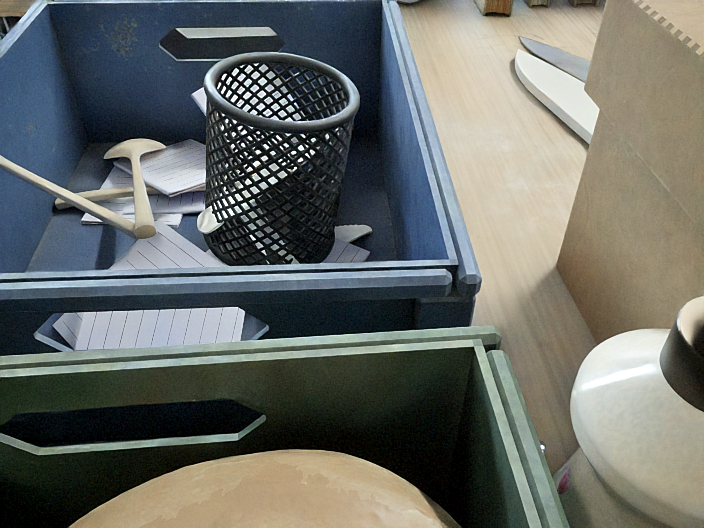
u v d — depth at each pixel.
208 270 0.234
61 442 0.292
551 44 0.698
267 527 0.178
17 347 0.253
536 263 0.423
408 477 0.256
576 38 0.711
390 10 0.438
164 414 0.286
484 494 0.205
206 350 0.206
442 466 0.253
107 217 0.361
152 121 0.500
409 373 0.214
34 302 0.227
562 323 0.382
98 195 0.435
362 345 0.209
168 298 0.230
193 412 0.287
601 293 0.359
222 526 0.179
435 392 0.222
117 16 0.447
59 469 0.230
